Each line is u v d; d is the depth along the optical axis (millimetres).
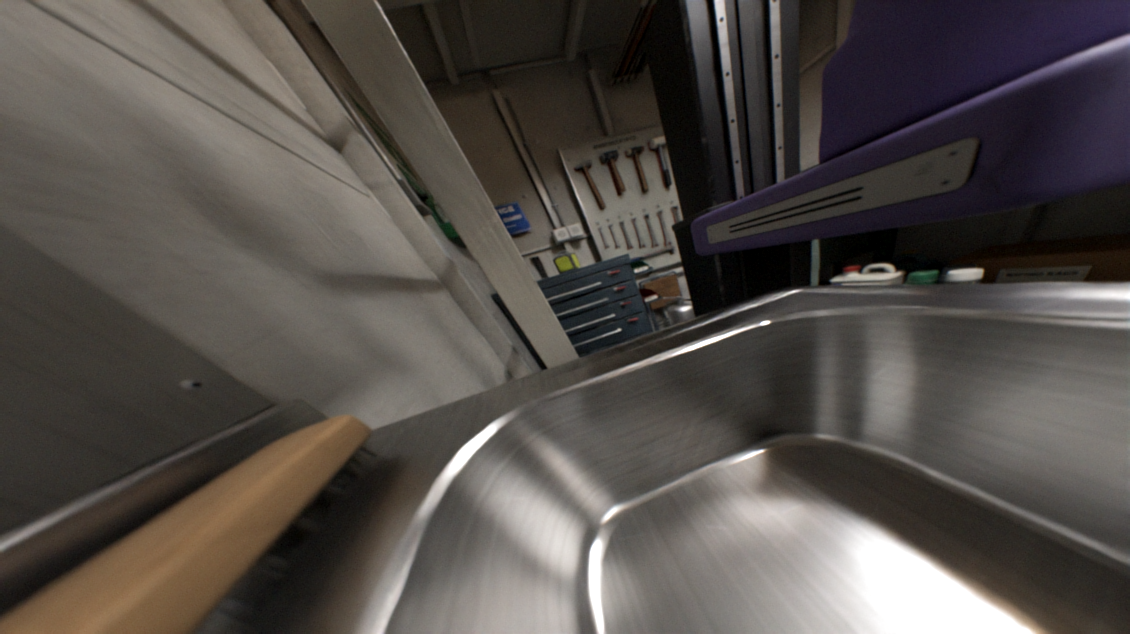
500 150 1181
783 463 139
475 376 387
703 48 255
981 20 116
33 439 68
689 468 149
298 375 143
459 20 835
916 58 134
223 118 199
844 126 172
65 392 75
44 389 73
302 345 155
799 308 129
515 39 956
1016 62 116
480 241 227
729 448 152
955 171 119
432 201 918
